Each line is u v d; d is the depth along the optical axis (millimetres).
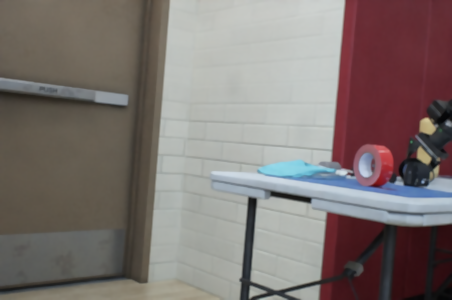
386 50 2405
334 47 2310
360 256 1398
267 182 1234
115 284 2892
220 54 2888
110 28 2884
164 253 3034
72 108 2777
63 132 2755
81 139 2821
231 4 2838
